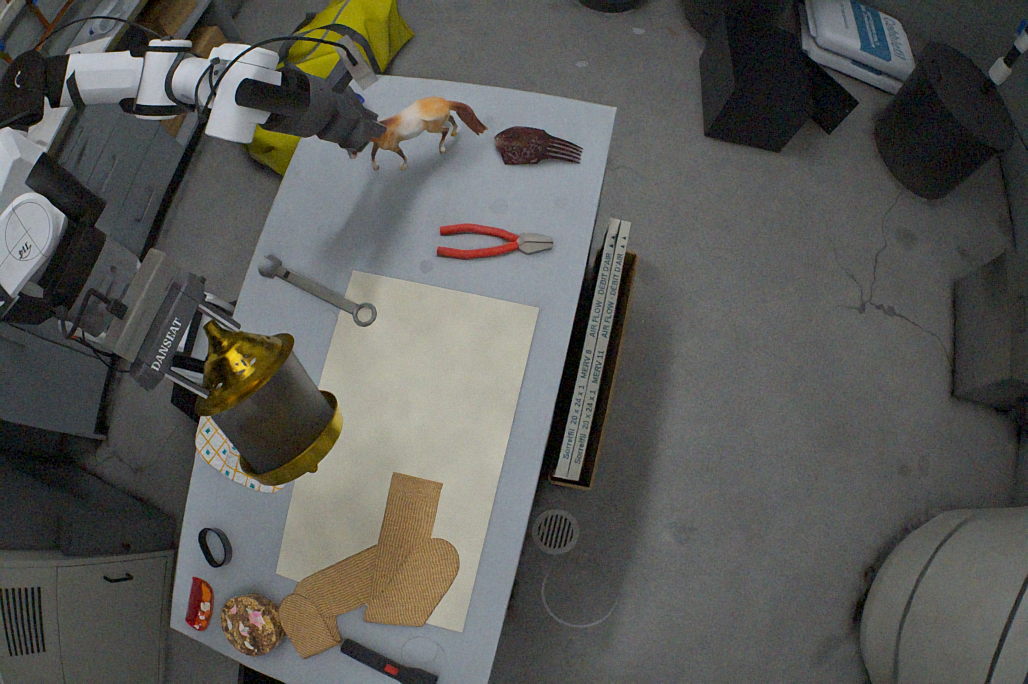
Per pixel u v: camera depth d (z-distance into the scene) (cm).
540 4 209.6
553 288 89.4
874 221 183.9
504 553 80.9
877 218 184.2
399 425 85.2
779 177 188.4
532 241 90.0
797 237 183.1
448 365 87.0
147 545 150.9
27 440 153.6
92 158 138.0
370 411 85.8
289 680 76.6
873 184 187.4
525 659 156.6
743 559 160.8
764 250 182.4
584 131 95.6
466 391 86.0
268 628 74.5
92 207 39.1
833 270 180.1
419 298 89.5
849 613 154.1
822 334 175.3
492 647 77.7
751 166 189.6
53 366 140.2
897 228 183.2
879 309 176.5
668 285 180.6
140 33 161.9
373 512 82.4
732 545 162.0
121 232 164.1
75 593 110.2
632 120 194.8
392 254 91.6
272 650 77.8
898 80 187.6
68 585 107.4
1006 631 75.9
